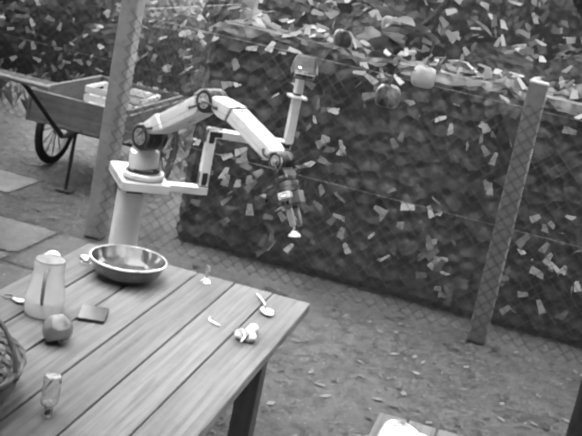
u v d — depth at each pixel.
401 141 5.862
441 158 5.491
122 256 3.444
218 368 2.854
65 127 6.609
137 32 5.754
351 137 5.927
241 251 6.200
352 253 6.052
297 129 5.612
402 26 2.820
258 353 3.009
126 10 5.691
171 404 2.594
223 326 3.147
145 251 3.455
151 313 3.127
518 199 5.453
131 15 5.690
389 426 3.367
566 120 5.702
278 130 5.633
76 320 2.962
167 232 5.850
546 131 5.732
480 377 5.182
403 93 5.846
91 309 3.033
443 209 5.910
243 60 5.988
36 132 7.003
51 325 2.748
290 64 5.940
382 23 3.806
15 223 5.918
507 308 5.893
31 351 2.713
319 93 5.936
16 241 5.642
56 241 5.783
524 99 5.742
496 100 5.390
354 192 5.980
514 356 5.570
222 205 6.062
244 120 3.189
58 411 2.441
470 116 5.430
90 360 2.735
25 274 5.219
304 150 6.006
